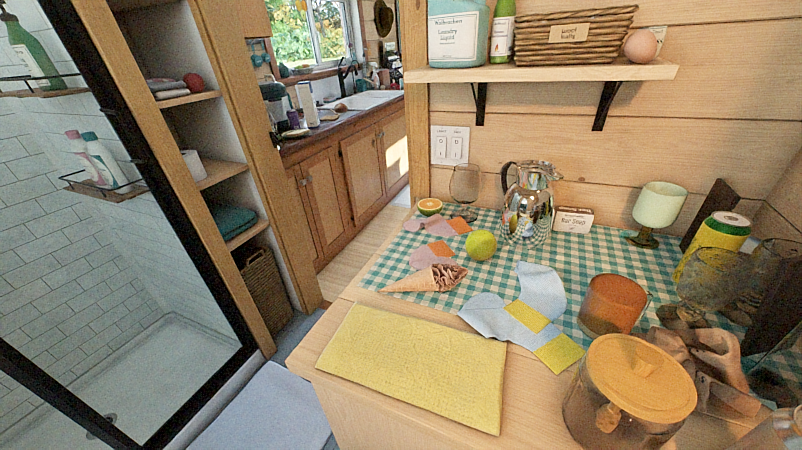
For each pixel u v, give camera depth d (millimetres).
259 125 1228
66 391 859
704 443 381
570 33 518
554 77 541
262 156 1268
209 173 1207
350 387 472
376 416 509
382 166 2624
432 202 891
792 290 424
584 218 746
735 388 410
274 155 1325
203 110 1221
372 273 696
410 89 816
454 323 563
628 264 665
